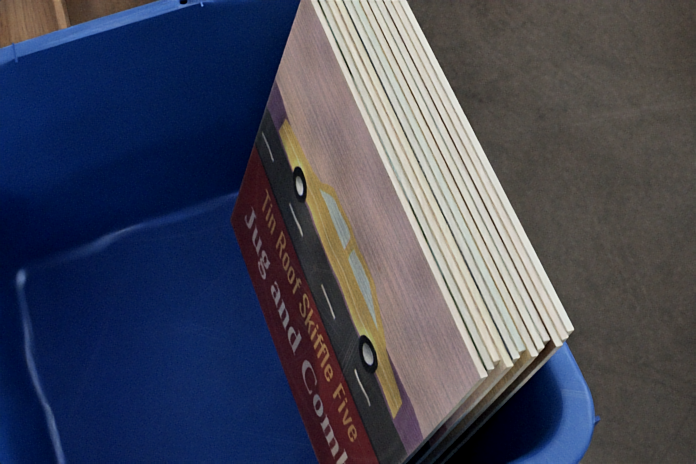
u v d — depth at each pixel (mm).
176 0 719
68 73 714
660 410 1593
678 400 1605
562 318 561
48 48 686
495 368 553
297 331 786
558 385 589
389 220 610
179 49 748
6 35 994
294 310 785
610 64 1974
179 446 787
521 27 2003
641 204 1804
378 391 662
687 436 1572
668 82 1964
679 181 1839
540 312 562
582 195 1802
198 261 880
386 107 628
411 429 625
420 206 593
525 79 1932
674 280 1726
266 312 849
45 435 771
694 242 1771
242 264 883
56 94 725
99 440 782
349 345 695
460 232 586
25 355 811
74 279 857
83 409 794
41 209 809
